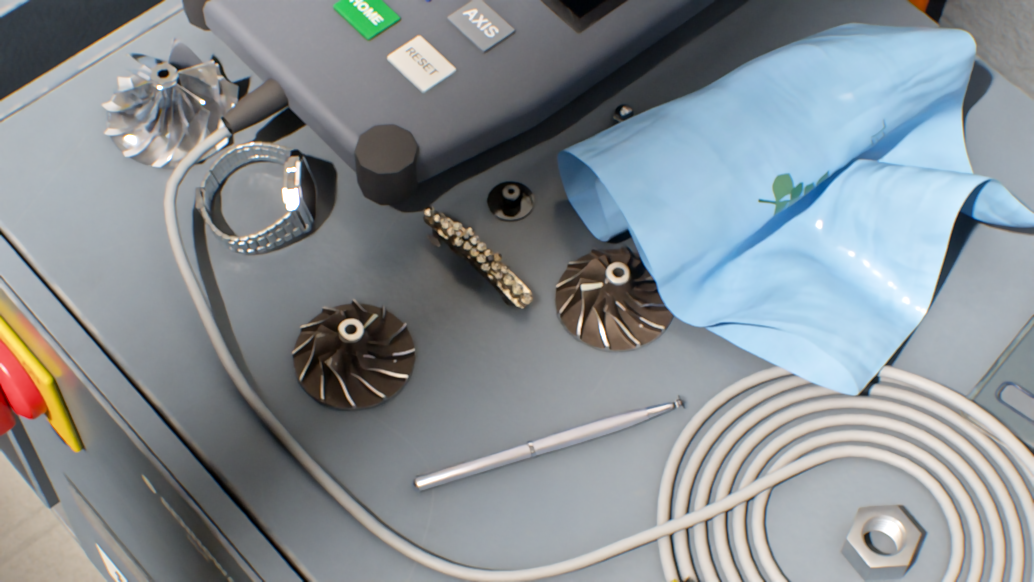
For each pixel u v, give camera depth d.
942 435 0.857
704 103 0.880
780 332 0.880
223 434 0.861
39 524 1.886
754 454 0.856
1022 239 0.917
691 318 0.883
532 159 0.941
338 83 0.908
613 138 0.886
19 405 0.976
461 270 0.907
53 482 1.259
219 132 0.914
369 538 0.834
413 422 0.864
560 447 0.852
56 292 0.904
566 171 0.922
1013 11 1.045
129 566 1.189
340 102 0.902
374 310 0.893
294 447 0.850
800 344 0.874
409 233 0.918
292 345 0.885
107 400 0.874
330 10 0.932
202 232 0.918
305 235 0.917
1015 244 0.915
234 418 0.865
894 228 0.883
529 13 0.931
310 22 0.928
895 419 0.860
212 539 0.846
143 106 0.941
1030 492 0.846
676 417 0.866
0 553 1.869
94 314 0.894
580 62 0.917
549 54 0.918
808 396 0.866
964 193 0.857
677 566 0.827
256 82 0.966
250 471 0.851
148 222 0.921
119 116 0.952
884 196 0.886
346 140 0.894
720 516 0.833
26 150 0.944
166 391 0.872
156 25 0.988
